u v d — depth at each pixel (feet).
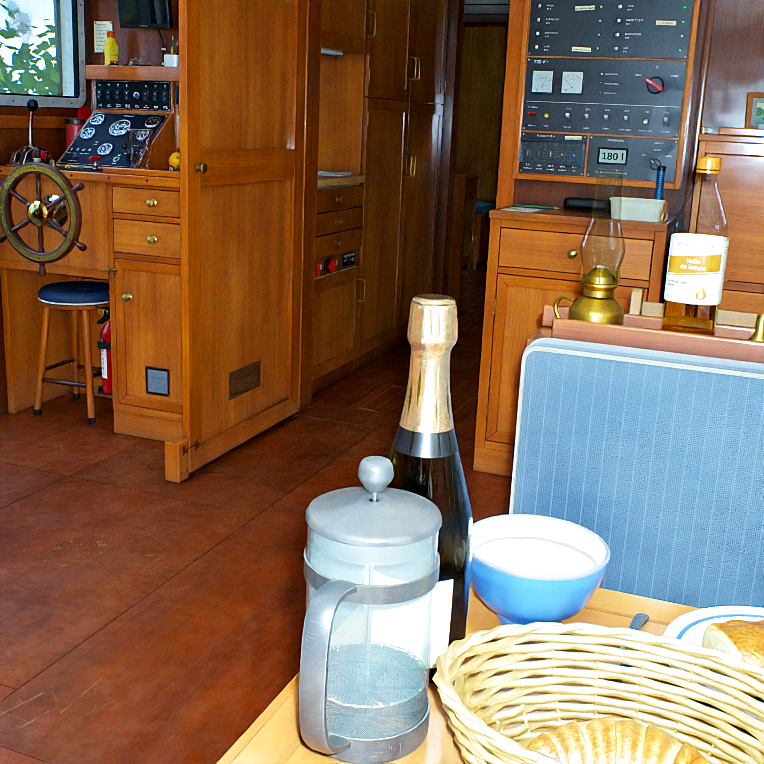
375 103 14.294
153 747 5.949
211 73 9.832
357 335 14.864
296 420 12.527
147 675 6.714
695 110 10.252
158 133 11.841
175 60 12.014
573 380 4.373
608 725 2.116
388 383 14.480
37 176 10.951
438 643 2.534
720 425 4.169
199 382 10.338
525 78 10.616
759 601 4.276
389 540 2.102
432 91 16.604
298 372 12.607
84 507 9.499
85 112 12.672
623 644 2.361
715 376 4.149
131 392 11.520
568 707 2.362
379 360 15.840
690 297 4.419
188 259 9.815
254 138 10.827
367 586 2.120
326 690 2.034
